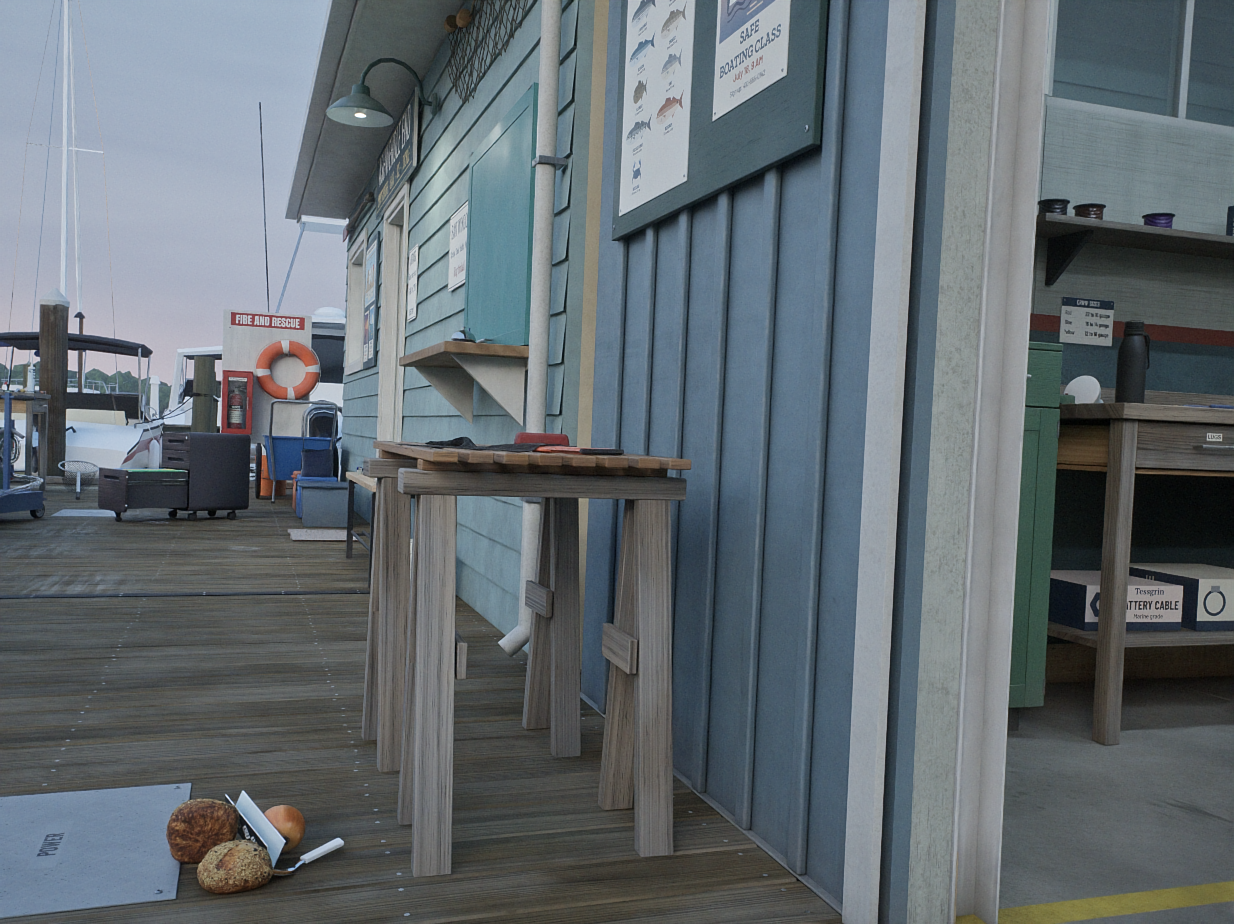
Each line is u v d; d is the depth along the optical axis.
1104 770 2.411
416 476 1.741
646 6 2.472
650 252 2.458
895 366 1.494
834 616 1.691
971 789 1.625
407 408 6.020
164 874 1.654
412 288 5.900
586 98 3.109
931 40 1.495
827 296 1.711
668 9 2.341
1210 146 3.410
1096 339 3.296
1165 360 3.395
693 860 1.794
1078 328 3.271
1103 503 3.341
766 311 1.902
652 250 2.457
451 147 4.909
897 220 1.499
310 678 2.944
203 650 3.242
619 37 2.759
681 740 2.254
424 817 1.695
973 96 1.513
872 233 1.619
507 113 3.660
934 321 1.510
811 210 1.796
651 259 2.458
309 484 7.121
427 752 1.707
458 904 1.594
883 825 1.551
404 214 6.181
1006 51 1.579
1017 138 1.590
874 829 1.518
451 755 1.718
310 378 10.715
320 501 7.108
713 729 2.105
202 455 7.150
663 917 1.578
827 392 1.720
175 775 2.116
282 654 3.231
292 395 10.667
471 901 1.606
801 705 1.746
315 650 3.302
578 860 1.774
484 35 4.288
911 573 1.518
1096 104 3.279
